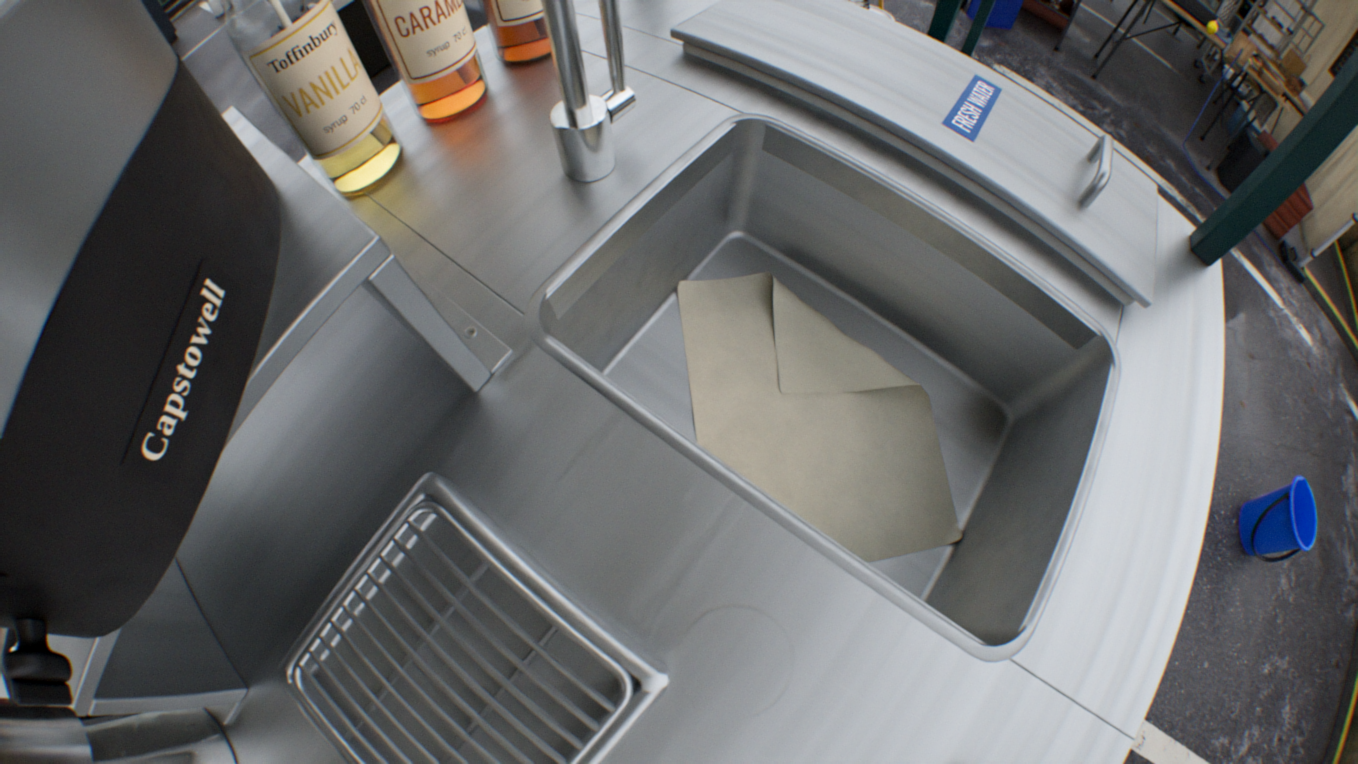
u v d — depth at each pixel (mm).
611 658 199
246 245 129
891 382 412
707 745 203
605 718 187
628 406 267
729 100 370
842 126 360
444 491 227
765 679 215
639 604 230
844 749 200
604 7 245
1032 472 320
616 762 199
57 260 54
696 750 202
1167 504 240
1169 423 262
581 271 311
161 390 93
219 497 243
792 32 380
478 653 198
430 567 227
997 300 341
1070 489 255
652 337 449
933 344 433
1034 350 349
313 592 225
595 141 301
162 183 86
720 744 203
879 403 424
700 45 378
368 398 271
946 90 353
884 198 344
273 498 245
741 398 426
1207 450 253
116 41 56
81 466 68
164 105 83
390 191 337
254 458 254
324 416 266
